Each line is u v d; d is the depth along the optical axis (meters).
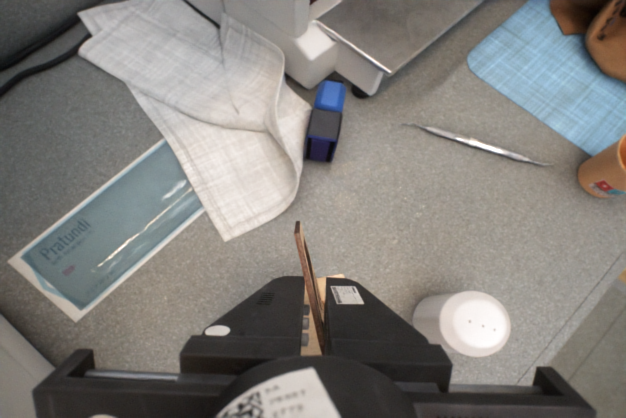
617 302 1.306
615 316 1.291
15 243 0.362
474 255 0.384
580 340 1.262
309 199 0.391
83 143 0.394
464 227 0.392
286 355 0.118
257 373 0.100
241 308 0.161
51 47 0.424
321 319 0.199
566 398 0.111
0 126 0.394
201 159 0.381
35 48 0.418
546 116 0.433
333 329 0.146
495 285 0.376
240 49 0.415
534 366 0.357
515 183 0.409
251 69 0.419
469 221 0.394
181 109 0.400
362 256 0.377
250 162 0.392
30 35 0.414
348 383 0.093
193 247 0.371
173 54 0.425
